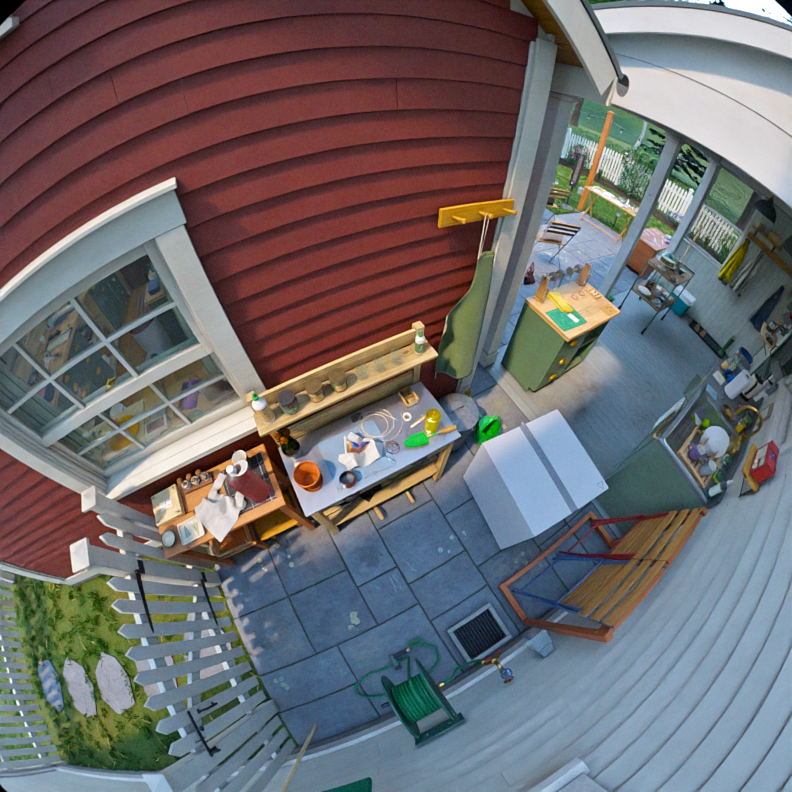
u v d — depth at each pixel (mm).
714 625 537
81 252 509
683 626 671
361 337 1443
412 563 1984
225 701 1040
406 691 1053
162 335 2697
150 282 2245
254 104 517
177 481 1370
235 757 764
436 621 1771
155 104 380
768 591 424
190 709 795
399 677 1565
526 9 459
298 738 1280
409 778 681
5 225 301
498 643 1639
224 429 1417
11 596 1243
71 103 233
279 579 1892
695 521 1137
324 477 1530
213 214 694
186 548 1290
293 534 2070
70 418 858
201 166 575
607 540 1967
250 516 1406
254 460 1565
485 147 918
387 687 1085
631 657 745
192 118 464
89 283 620
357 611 1803
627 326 3315
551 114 1092
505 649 1591
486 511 2076
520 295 3504
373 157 798
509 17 483
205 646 1227
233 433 1417
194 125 481
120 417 1708
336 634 1713
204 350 1068
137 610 927
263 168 674
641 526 1491
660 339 3234
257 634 1670
